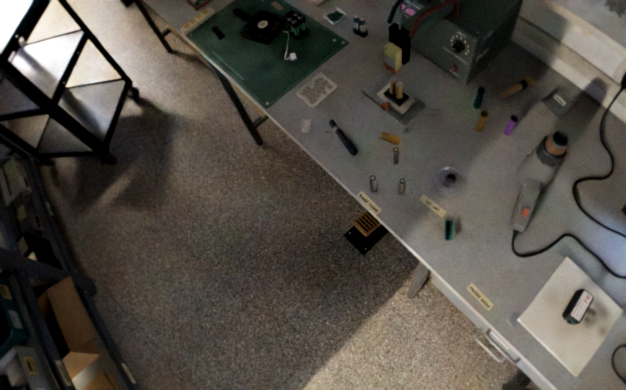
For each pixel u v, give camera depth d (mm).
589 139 918
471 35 868
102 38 2869
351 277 1775
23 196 2004
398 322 1658
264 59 1199
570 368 706
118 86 2293
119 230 2080
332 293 1759
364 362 1611
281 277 1828
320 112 1082
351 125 1049
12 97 1781
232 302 1814
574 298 740
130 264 1982
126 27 2858
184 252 1960
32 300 1358
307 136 1057
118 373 1596
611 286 763
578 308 719
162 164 2211
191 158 2191
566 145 709
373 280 1753
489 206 897
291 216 1946
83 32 1856
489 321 792
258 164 2099
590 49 864
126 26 2864
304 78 1140
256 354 1696
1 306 1305
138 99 2472
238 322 1770
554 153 734
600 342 712
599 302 748
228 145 2183
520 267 826
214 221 2004
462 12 902
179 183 2136
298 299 1772
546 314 764
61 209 2220
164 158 2226
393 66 911
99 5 3114
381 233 1825
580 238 823
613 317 727
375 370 1589
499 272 831
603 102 941
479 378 1497
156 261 1964
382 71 1107
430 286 1698
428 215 914
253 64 1198
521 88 1002
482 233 874
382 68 1112
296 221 1931
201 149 2204
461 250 867
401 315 1668
